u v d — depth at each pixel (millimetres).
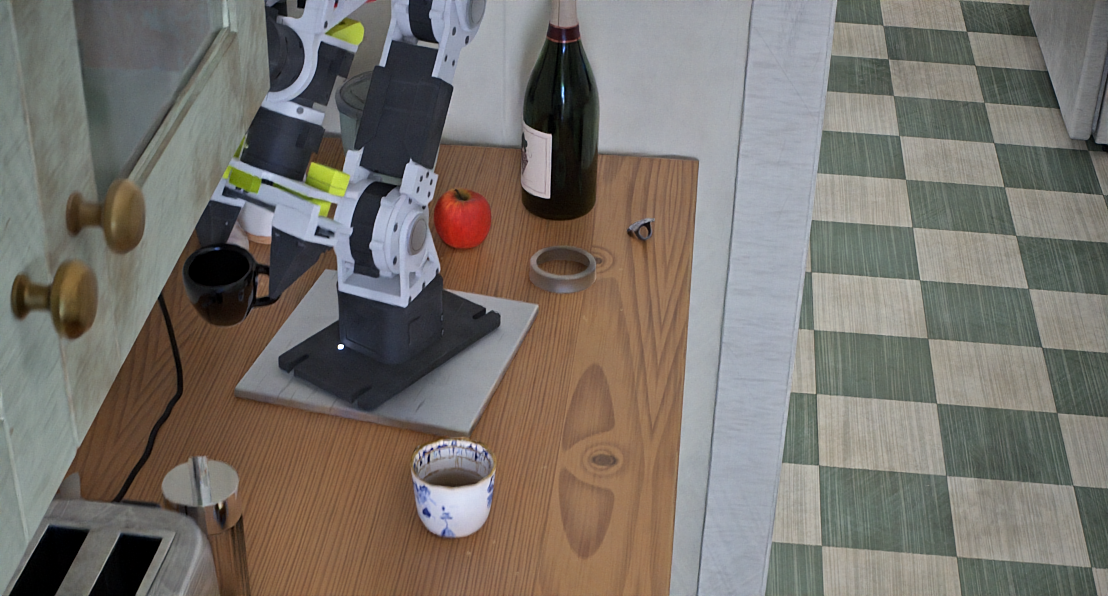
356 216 1704
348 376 1772
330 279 1942
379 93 1712
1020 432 3311
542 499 1651
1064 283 3752
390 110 1711
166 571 1270
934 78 4580
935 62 4662
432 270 1788
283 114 1496
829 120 4366
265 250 2015
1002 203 4035
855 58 4672
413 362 1794
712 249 2298
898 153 4228
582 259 1993
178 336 1869
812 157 2184
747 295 2311
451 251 2016
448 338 1830
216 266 1560
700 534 2575
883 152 4230
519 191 2133
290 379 1785
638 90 2179
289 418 1751
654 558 1584
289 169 1512
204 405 1768
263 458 1698
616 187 2144
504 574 1565
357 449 1711
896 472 3206
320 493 1655
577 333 1880
